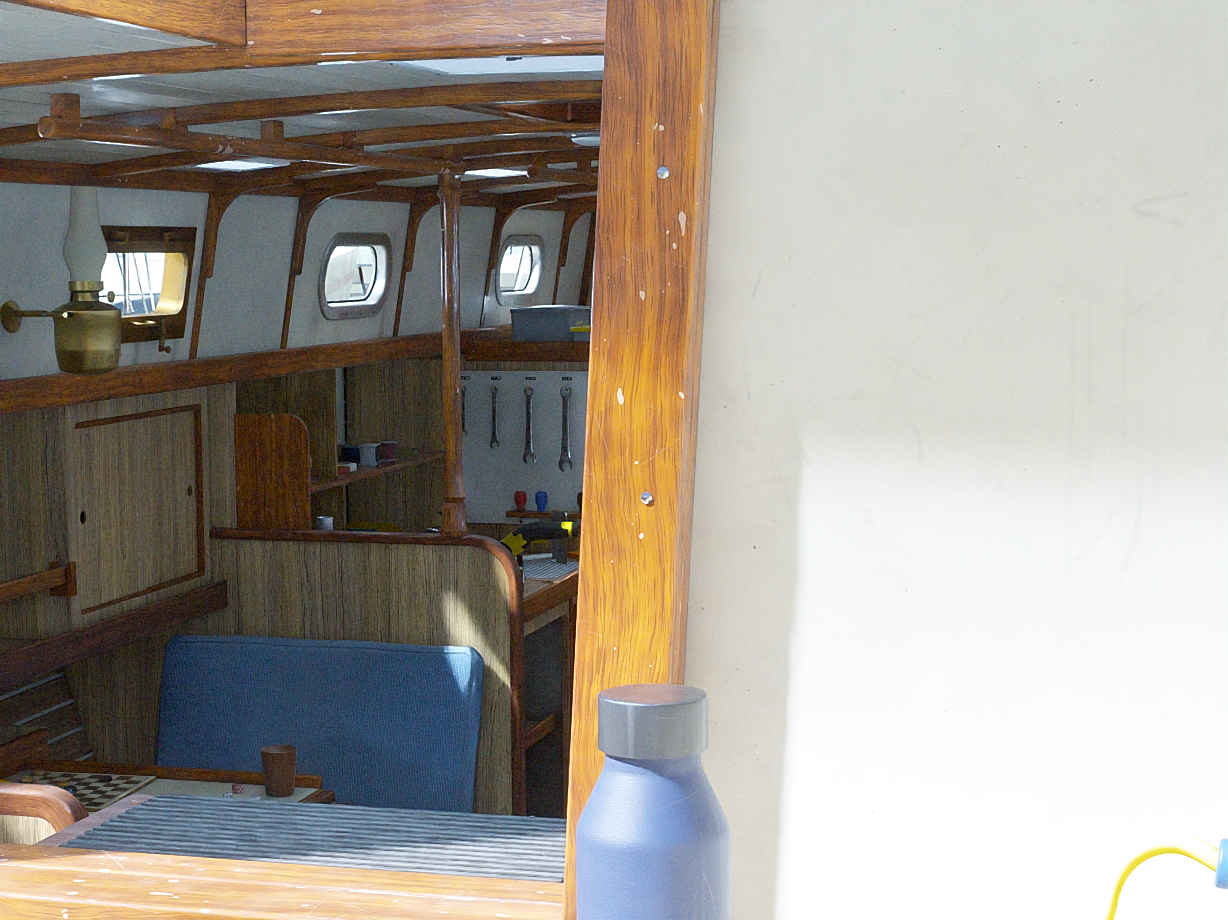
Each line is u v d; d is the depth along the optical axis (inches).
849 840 55.61
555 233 273.24
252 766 185.34
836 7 53.80
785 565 55.39
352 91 122.70
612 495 54.74
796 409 54.96
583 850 47.91
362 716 183.54
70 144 142.43
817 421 54.85
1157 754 53.44
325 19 86.26
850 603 55.05
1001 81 52.94
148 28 79.67
